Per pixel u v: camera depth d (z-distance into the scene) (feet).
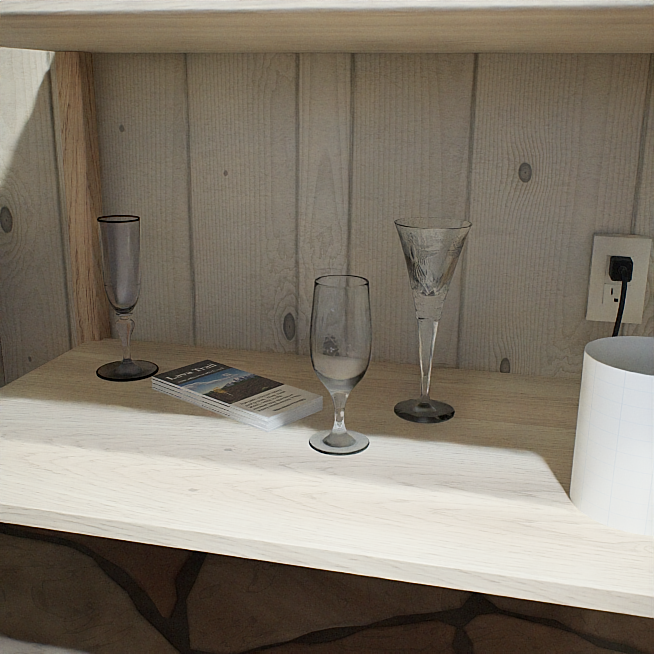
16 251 4.426
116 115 4.081
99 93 4.071
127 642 3.356
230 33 2.521
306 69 3.798
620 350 2.689
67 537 4.139
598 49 3.175
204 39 2.840
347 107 3.800
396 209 3.874
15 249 4.424
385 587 3.749
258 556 2.392
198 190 4.084
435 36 2.545
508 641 3.390
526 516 2.528
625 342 2.683
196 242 4.162
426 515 2.527
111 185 4.189
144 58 3.967
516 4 1.714
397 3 1.769
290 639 3.399
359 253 3.975
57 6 1.952
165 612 3.551
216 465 2.846
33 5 1.965
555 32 2.318
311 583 3.772
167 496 2.626
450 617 3.556
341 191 3.913
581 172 3.634
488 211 3.775
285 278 4.100
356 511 2.546
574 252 3.733
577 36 2.469
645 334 3.756
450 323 3.960
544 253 3.766
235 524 2.462
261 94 3.879
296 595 3.681
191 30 2.412
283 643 3.376
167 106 4.005
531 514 2.541
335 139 3.853
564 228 3.715
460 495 2.655
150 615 3.545
